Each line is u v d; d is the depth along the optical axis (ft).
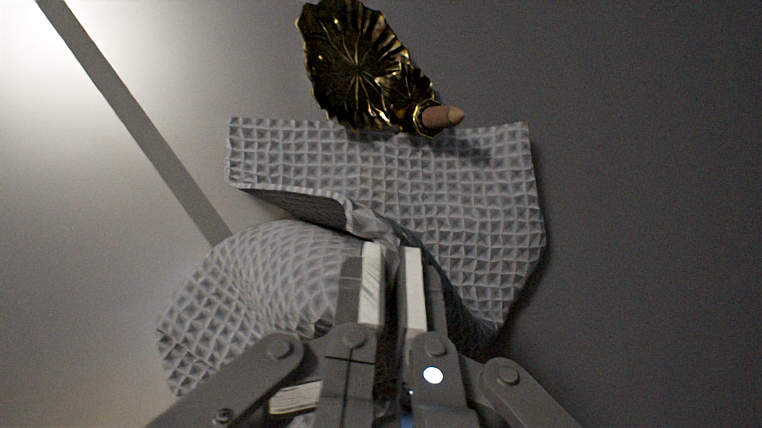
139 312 0.970
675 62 1.136
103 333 0.960
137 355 0.962
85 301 0.962
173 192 0.997
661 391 1.059
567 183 1.083
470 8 1.099
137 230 0.984
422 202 1.005
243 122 1.017
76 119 0.993
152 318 0.971
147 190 0.993
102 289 0.967
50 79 0.995
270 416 0.414
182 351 0.955
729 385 1.075
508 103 1.087
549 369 1.039
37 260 0.960
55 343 0.949
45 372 0.943
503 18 1.105
